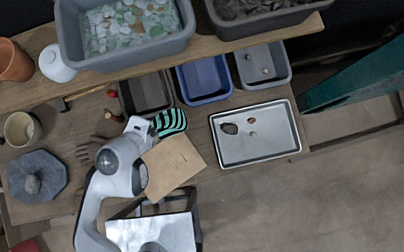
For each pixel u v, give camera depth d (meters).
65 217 1.647
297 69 1.755
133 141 0.651
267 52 1.087
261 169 1.826
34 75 0.653
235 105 1.066
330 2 0.523
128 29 0.570
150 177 1.016
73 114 1.066
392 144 1.839
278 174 1.822
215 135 1.034
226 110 1.064
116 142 0.602
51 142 1.053
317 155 1.834
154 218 1.121
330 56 1.915
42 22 0.662
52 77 0.616
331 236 1.770
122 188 0.615
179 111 0.988
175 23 0.587
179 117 0.980
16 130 1.013
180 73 0.990
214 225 1.786
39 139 1.055
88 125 1.060
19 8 0.570
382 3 1.115
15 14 0.585
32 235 1.221
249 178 1.820
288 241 1.770
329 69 0.967
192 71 1.080
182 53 0.656
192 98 1.067
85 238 0.515
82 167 1.042
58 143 1.053
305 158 1.689
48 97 0.646
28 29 0.669
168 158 1.039
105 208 1.801
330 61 1.761
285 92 1.071
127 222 1.119
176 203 1.804
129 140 0.637
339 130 1.853
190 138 1.052
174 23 0.587
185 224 1.117
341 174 1.819
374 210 1.787
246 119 1.058
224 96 0.959
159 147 1.045
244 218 1.790
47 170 1.012
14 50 0.547
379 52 0.643
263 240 1.772
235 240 1.774
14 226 1.097
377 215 1.783
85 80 0.650
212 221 1.789
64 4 0.542
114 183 0.605
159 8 0.583
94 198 0.624
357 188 1.806
